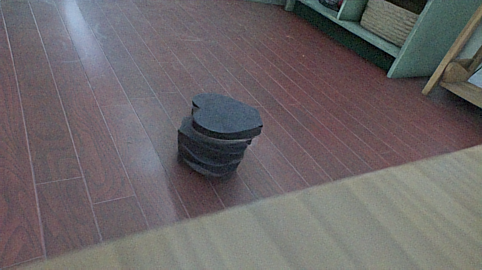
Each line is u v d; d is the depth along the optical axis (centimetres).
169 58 121.7
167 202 69.0
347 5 181.0
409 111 136.6
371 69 166.5
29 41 106.5
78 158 72.8
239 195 75.6
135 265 7.0
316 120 112.2
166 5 166.8
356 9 186.0
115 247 7.2
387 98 142.0
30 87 88.3
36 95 86.3
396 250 9.1
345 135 108.9
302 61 152.7
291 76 136.3
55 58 102.4
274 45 160.5
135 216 64.6
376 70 167.1
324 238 8.8
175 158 80.1
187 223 8.1
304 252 8.3
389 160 103.3
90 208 63.7
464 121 141.6
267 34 170.8
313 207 9.6
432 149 115.6
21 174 66.2
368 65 170.2
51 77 94.1
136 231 62.1
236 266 7.5
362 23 182.5
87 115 84.9
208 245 7.7
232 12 185.6
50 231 58.3
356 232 9.3
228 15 179.5
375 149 106.5
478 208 11.6
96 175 70.3
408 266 8.8
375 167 98.4
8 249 54.6
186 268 7.2
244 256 7.8
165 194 70.6
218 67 126.1
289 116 109.9
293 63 148.1
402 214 10.3
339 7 201.7
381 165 100.0
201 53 132.3
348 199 10.3
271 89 122.4
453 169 13.2
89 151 75.2
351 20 189.2
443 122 135.9
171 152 81.5
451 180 12.6
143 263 7.0
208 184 75.9
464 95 145.4
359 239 9.1
